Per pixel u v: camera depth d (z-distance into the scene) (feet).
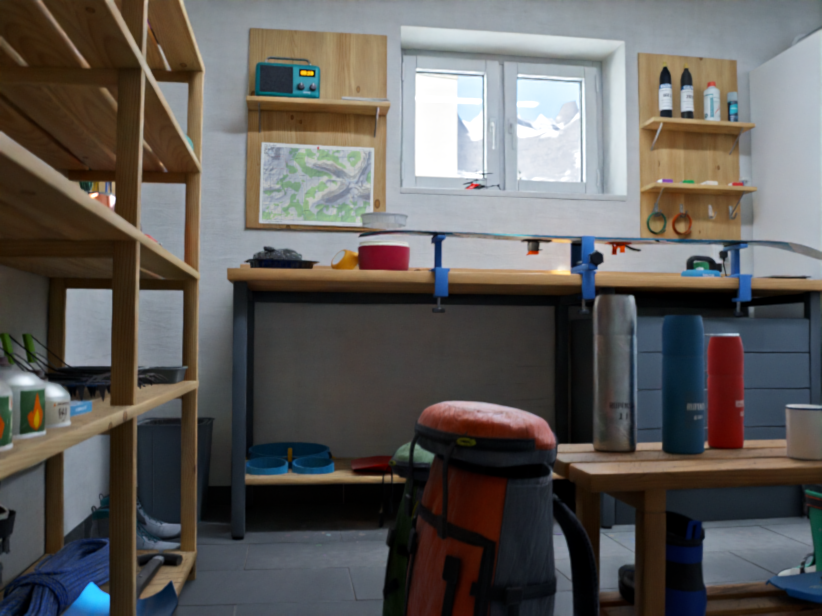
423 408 10.742
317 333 10.574
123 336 4.342
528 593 3.194
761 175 11.281
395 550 4.515
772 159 11.010
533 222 11.063
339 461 10.060
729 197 11.456
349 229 10.637
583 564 3.416
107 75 4.399
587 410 10.260
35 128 5.654
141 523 8.125
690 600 4.370
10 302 6.035
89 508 8.446
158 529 8.127
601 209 11.216
